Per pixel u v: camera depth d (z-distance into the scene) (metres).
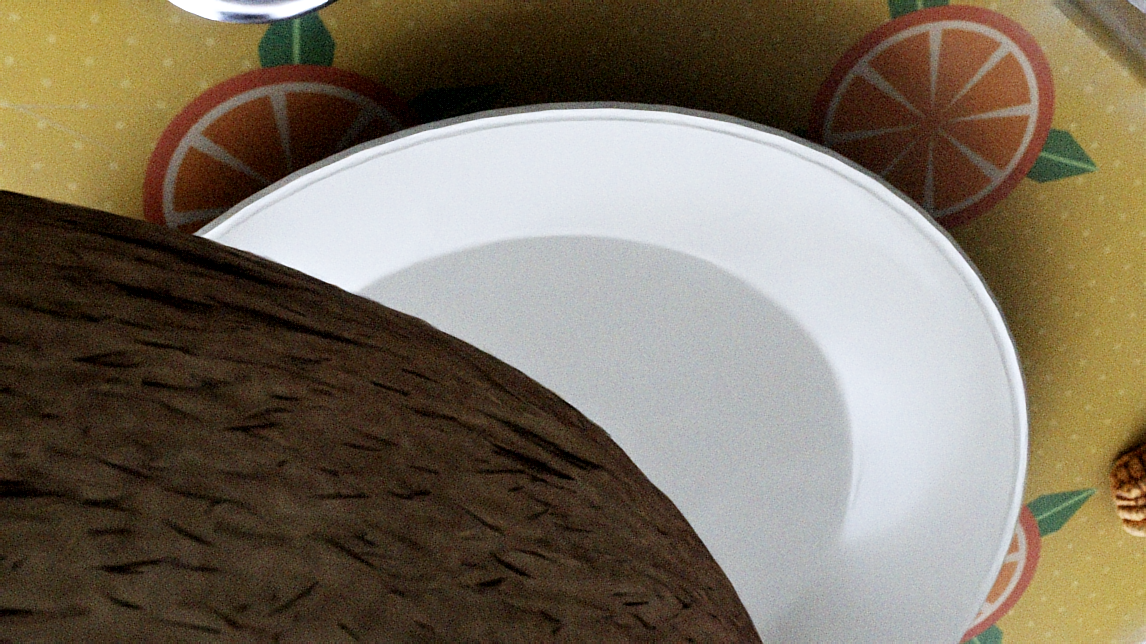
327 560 0.098
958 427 0.399
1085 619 0.469
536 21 0.341
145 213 0.348
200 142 0.342
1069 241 0.396
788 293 0.380
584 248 0.365
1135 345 0.417
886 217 0.358
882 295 0.376
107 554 0.091
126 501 0.094
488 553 0.107
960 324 0.379
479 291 0.366
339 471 0.103
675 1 0.344
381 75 0.341
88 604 0.089
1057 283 0.402
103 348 0.102
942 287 0.372
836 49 0.357
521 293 0.368
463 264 0.362
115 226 0.121
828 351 0.392
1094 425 0.429
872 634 0.434
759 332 0.386
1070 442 0.431
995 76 0.368
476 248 0.360
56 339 0.101
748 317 0.383
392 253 0.355
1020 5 0.359
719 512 0.413
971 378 0.389
